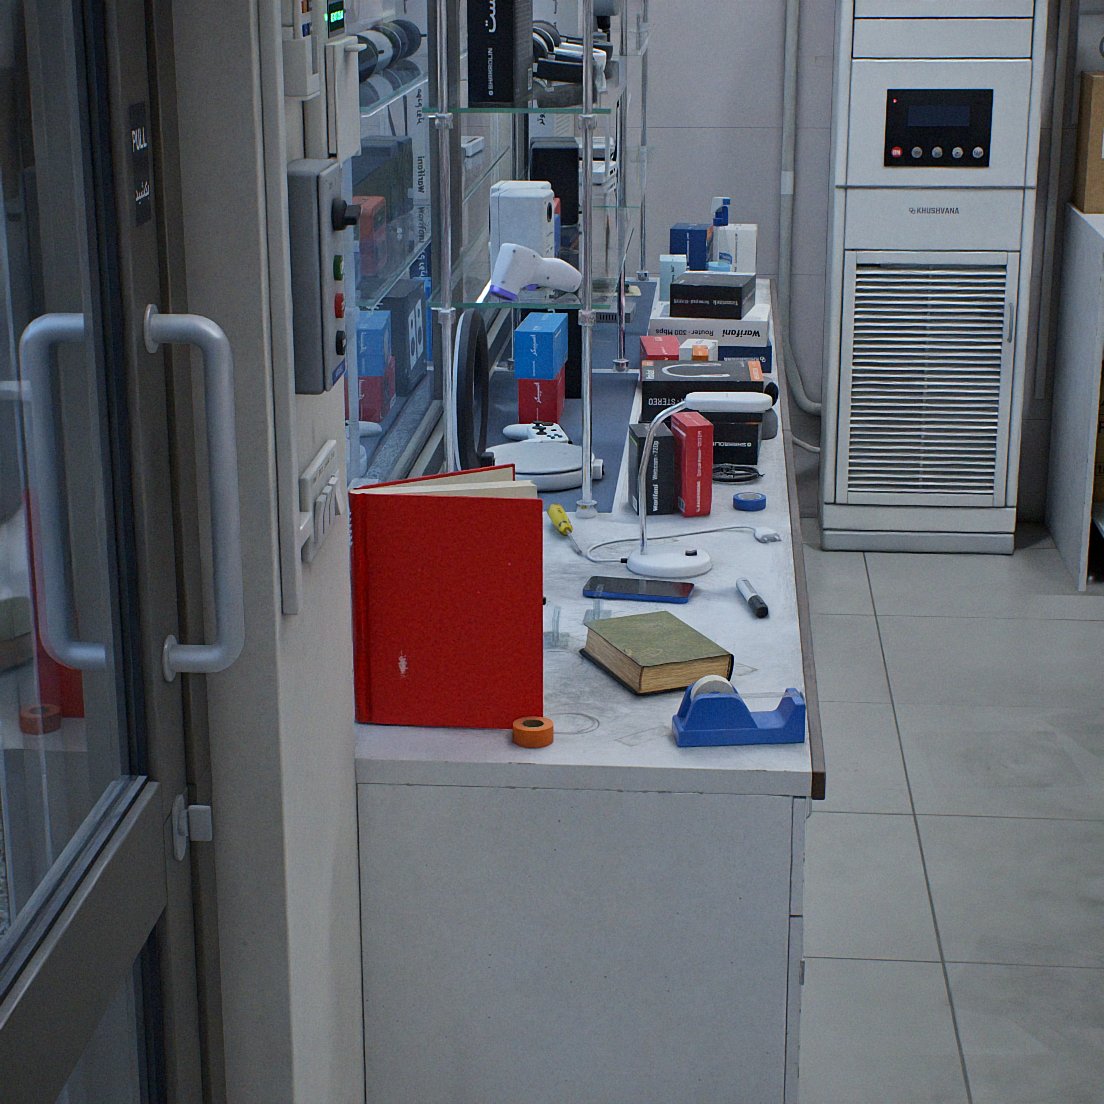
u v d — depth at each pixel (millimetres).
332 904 2424
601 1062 2643
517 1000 2628
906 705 4750
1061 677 4920
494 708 2629
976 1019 3437
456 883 2591
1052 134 5801
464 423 2922
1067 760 4451
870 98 5505
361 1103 2657
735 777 2525
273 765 2131
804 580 3208
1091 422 5393
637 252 5994
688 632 2856
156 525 1940
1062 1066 3302
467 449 2945
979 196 5552
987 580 5605
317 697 2306
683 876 2565
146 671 1947
